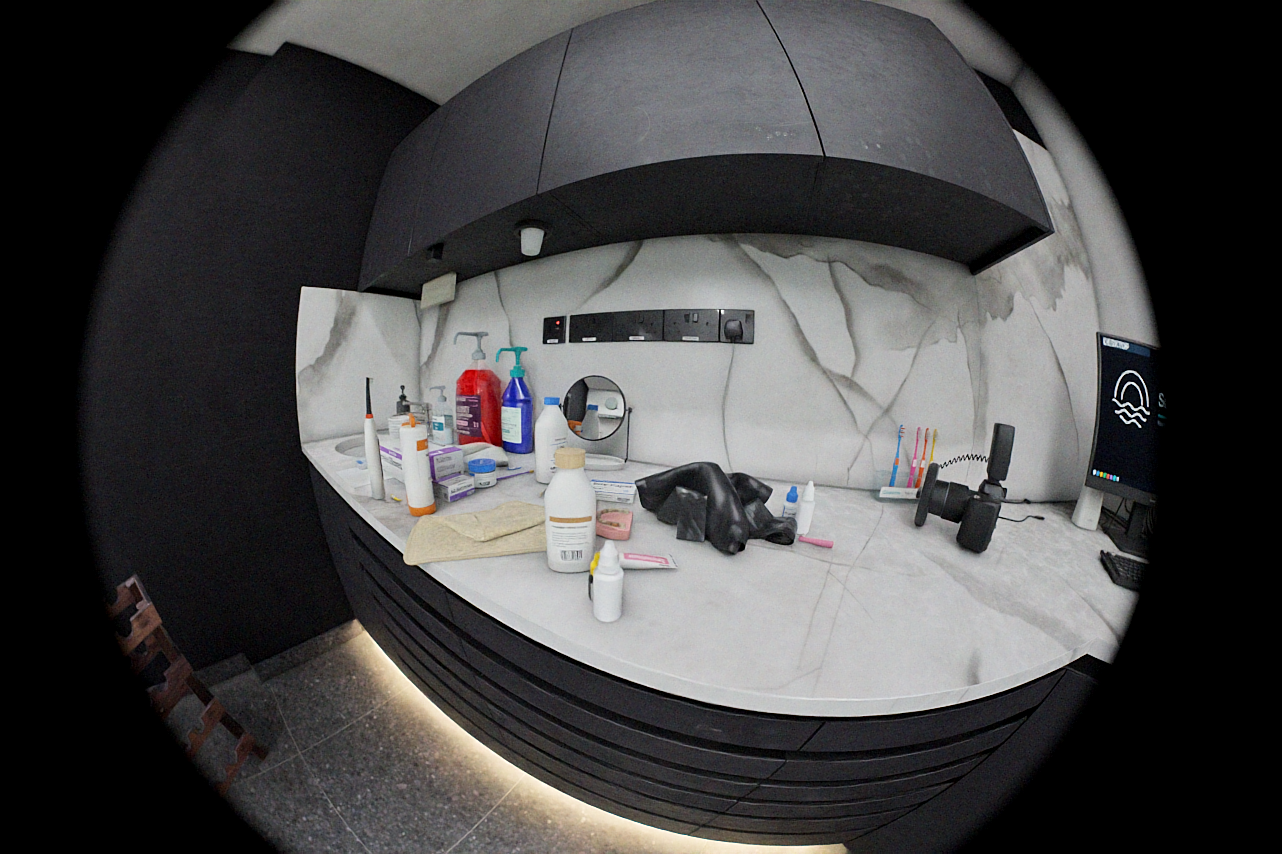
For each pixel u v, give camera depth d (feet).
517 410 2.815
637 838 1.020
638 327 2.601
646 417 2.712
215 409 1.342
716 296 2.314
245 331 1.601
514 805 1.282
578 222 2.168
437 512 1.513
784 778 0.576
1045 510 0.803
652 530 1.519
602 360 2.818
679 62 1.034
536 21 1.517
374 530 1.643
